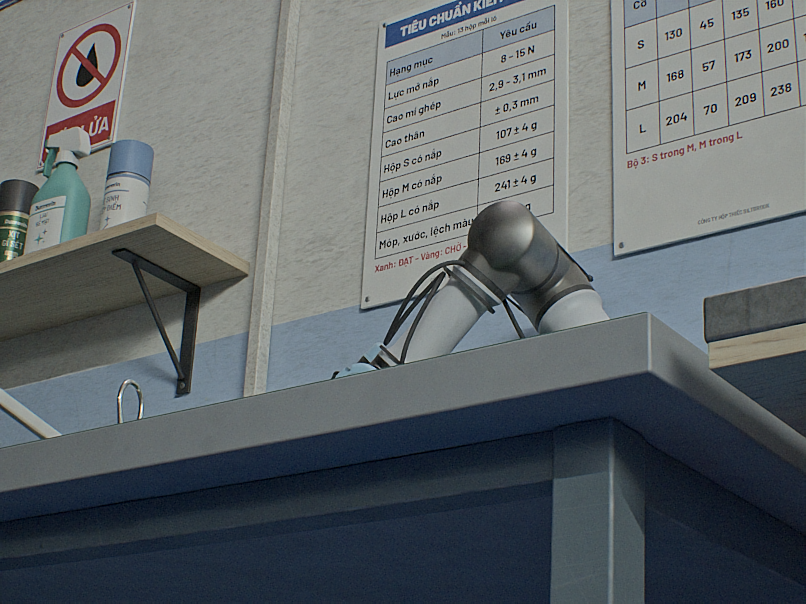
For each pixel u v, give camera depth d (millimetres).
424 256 1934
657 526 932
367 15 2164
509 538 1131
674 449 924
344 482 979
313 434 934
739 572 1032
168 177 2303
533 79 1927
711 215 1701
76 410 2246
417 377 900
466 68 2002
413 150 2008
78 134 2319
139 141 2247
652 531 943
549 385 843
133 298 2219
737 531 993
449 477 931
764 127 1698
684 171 1743
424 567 1226
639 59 1837
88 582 1351
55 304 2255
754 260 1658
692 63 1788
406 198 1986
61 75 2556
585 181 1833
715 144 1730
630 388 831
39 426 1858
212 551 1215
